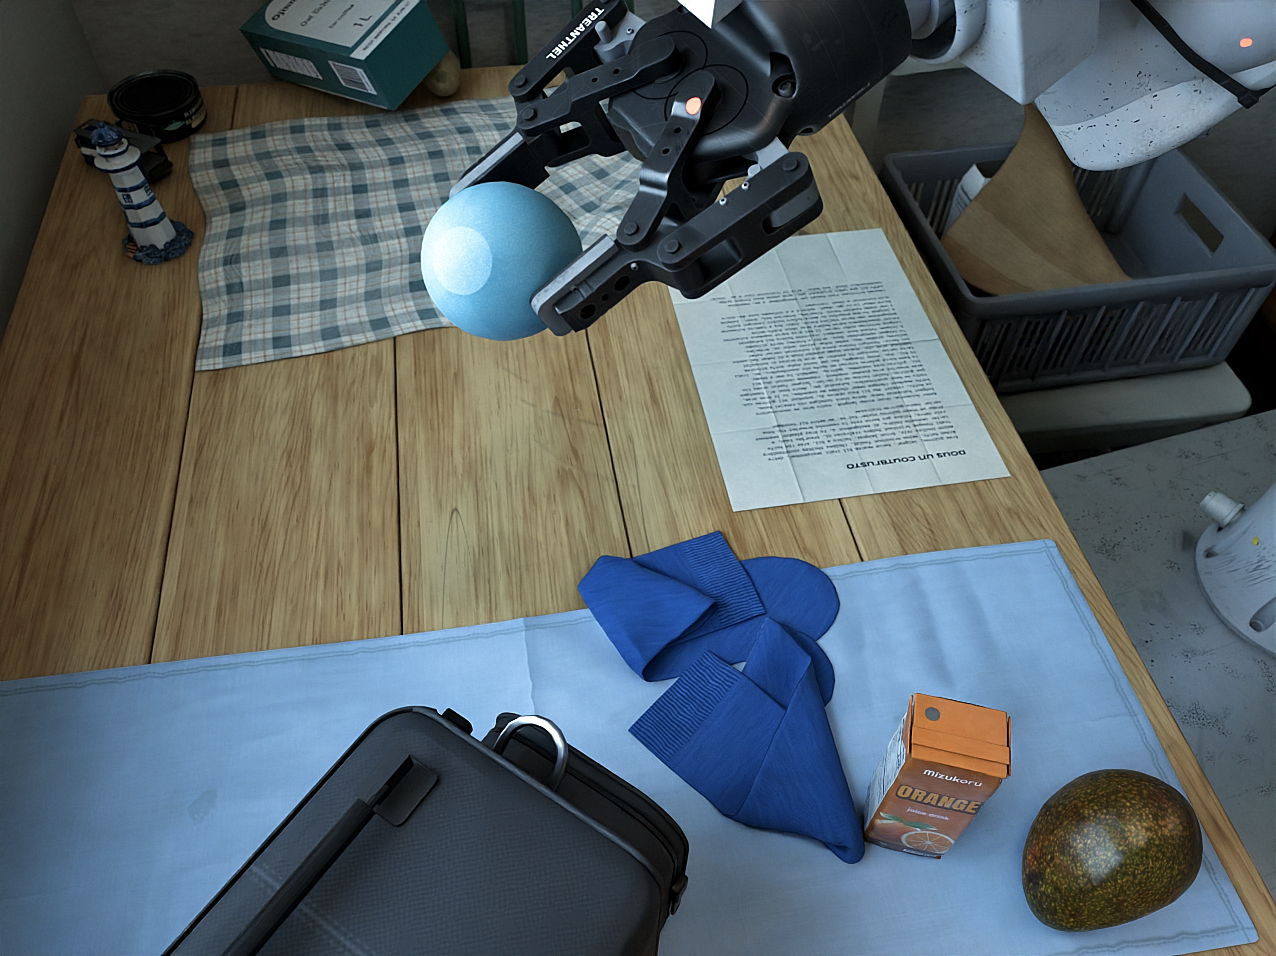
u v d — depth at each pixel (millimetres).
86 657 618
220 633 630
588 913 355
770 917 528
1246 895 542
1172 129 460
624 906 358
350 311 819
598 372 784
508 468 721
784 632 619
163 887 531
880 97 1254
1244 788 735
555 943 348
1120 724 602
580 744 588
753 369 789
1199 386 1190
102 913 523
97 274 846
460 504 699
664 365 791
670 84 365
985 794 472
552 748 447
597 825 378
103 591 648
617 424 750
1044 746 592
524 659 622
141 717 593
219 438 733
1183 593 843
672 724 594
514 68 1073
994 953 519
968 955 518
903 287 856
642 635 618
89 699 599
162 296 830
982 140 1458
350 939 349
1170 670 796
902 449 739
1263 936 529
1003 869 546
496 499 703
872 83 365
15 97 938
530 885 360
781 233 346
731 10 336
